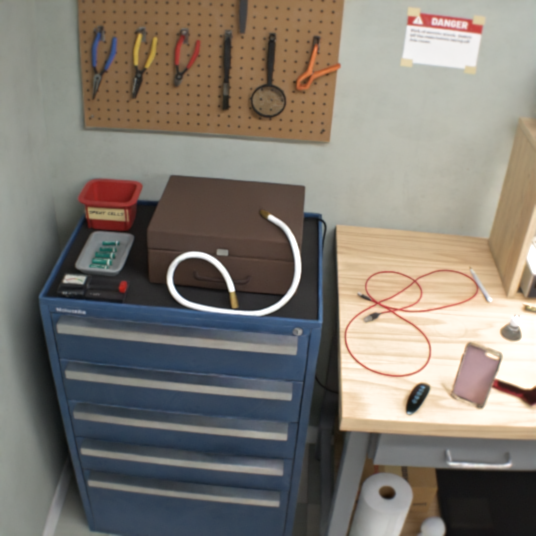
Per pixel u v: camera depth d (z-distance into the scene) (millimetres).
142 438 1692
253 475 1745
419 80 1580
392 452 1319
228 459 1690
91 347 1520
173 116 1658
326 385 2056
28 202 1654
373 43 1538
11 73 1452
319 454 2246
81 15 1518
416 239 1772
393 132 1664
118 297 1459
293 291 1424
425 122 1642
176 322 1457
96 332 1446
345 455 1395
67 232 1907
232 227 1464
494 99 1590
